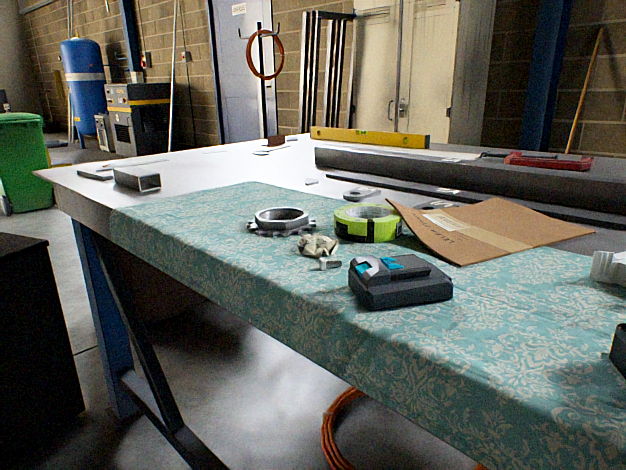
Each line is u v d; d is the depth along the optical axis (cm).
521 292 55.6
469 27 303.0
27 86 1187.3
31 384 142.8
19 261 134.4
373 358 47.2
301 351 56.2
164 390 129.0
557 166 121.7
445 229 76.6
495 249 68.2
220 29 569.3
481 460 39.9
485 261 64.9
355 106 370.1
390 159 118.5
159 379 129.4
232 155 162.8
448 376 41.5
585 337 46.0
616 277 57.0
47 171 142.1
